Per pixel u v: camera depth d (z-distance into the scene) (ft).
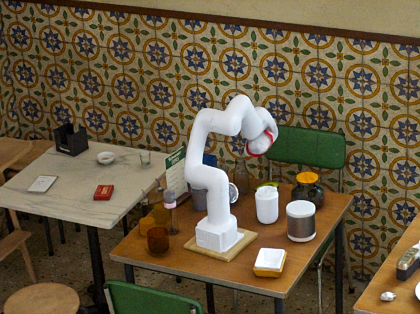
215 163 13.465
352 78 14.093
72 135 14.352
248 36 14.576
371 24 13.594
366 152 14.514
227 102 15.258
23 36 16.566
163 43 15.325
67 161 14.391
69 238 17.218
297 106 14.714
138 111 16.134
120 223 17.409
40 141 16.883
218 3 14.564
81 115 16.735
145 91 15.891
